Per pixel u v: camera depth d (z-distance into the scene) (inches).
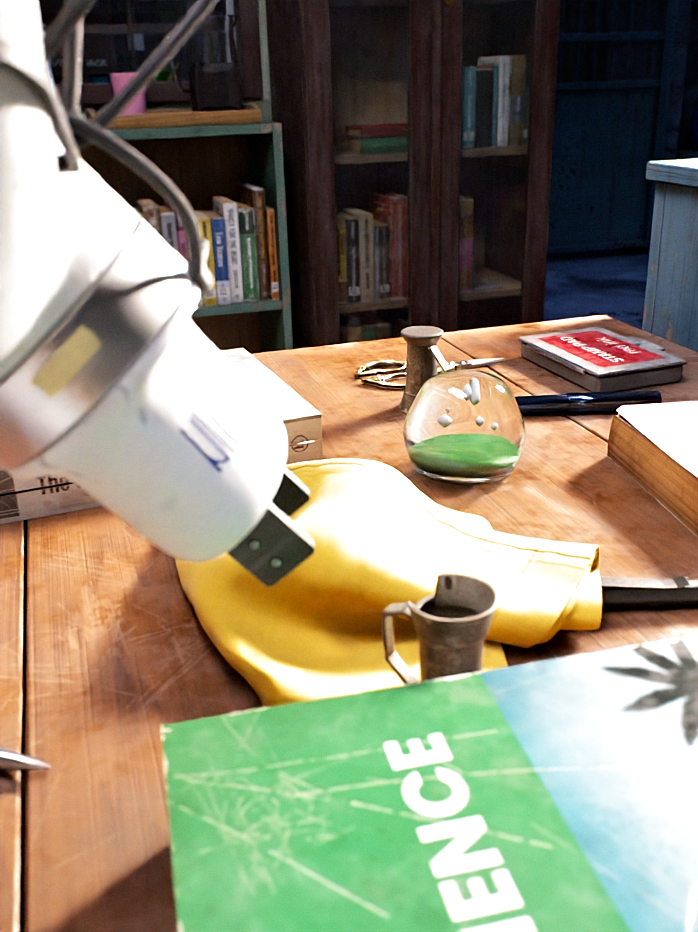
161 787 12.36
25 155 7.09
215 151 90.81
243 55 88.32
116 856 11.28
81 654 15.27
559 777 10.01
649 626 15.57
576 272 185.66
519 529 18.96
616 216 196.50
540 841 9.23
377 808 9.66
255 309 86.10
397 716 10.93
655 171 33.25
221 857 9.13
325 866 9.01
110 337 9.13
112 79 78.51
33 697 14.24
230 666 14.85
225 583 15.12
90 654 15.27
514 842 9.23
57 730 13.50
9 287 7.37
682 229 32.64
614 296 165.57
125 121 77.71
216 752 10.44
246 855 9.14
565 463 22.04
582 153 189.48
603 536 18.58
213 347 10.99
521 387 27.47
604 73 208.77
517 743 10.49
